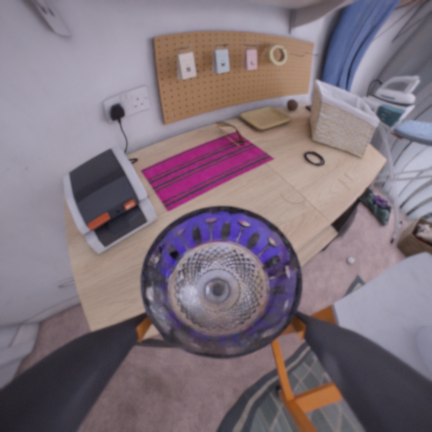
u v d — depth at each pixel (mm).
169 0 374
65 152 521
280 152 665
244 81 707
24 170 446
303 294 1177
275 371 841
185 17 417
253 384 796
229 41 538
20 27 312
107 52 387
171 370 862
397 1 732
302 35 640
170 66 523
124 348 64
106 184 393
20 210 508
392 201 1598
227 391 776
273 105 906
